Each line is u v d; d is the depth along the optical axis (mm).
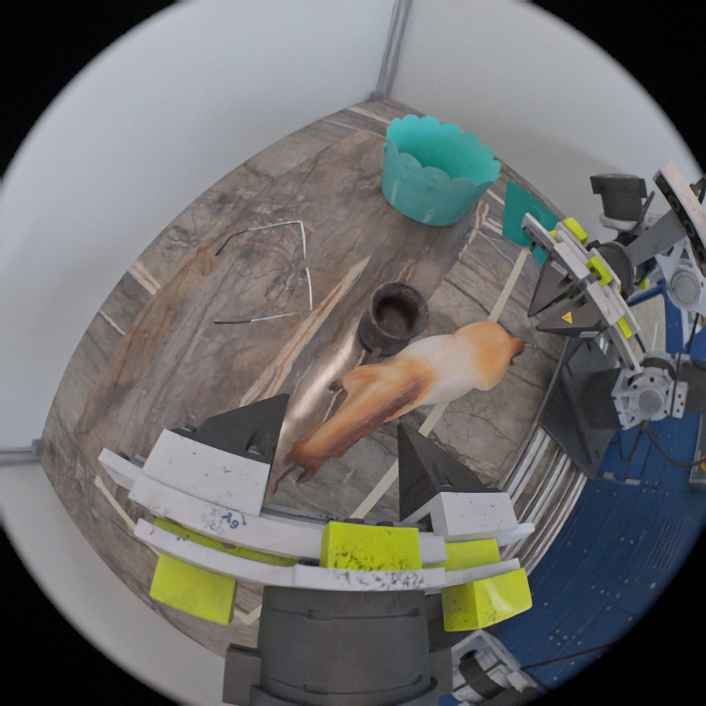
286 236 376
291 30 184
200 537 59
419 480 115
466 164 379
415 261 387
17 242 99
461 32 214
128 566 231
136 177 237
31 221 108
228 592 56
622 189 127
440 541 75
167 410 307
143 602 212
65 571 114
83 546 201
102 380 299
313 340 348
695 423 300
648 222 121
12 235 85
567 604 368
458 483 106
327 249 377
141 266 345
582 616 268
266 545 59
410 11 204
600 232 422
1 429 127
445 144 369
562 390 334
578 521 635
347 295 365
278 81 285
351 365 346
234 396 323
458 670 118
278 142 426
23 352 173
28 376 194
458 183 294
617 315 154
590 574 393
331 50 274
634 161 204
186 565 58
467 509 90
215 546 59
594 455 308
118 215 254
